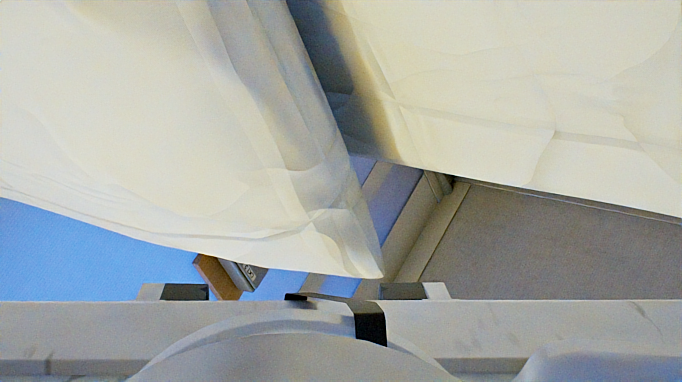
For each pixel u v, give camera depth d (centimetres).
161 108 74.0
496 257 216.7
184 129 75.1
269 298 194.0
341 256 87.1
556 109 76.5
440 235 223.4
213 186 79.6
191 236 86.1
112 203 84.1
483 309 24.1
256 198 80.8
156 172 78.7
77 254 160.8
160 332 22.6
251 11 72.7
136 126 75.5
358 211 86.7
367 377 14.5
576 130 77.2
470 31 74.8
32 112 78.2
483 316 23.7
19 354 21.5
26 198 94.1
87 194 84.3
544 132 78.8
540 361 18.4
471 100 80.0
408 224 221.6
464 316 23.7
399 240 220.1
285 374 14.3
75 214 91.7
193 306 24.1
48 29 70.4
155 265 172.7
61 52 71.8
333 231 85.2
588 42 70.6
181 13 69.3
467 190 227.7
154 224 85.4
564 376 18.0
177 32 70.0
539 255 213.8
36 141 81.0
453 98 80.8
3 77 76.6
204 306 24.1
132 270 169.3
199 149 76.6
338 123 89.3
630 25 67.9
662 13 66.1
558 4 69.4
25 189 90.9
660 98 71.2
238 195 80.4
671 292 200.6
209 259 179.5
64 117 77.0
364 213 87.5
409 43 78.6
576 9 69.0
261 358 14.9
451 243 221.9
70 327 22.9
